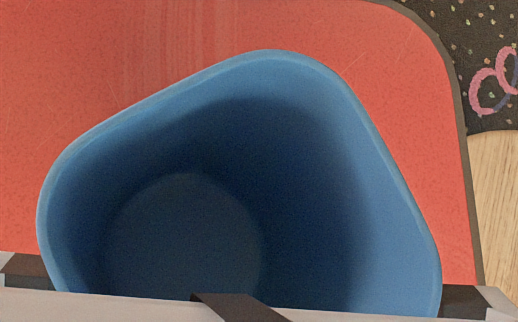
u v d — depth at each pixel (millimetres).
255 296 255
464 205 469
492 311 165
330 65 467
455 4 1408
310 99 178
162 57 441
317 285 219
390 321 128
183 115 184
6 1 424
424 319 131
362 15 480
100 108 425
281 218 238
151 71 437
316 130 187
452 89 484
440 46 489
